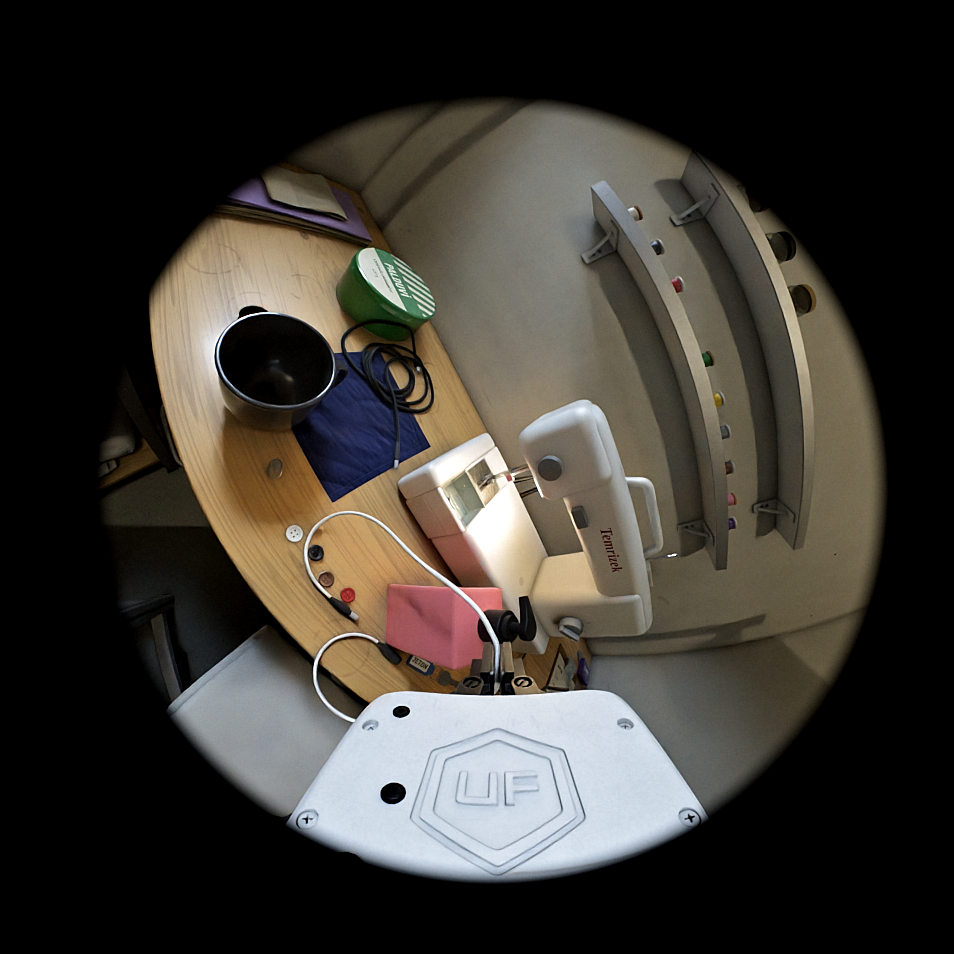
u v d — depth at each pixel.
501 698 0.067
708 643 0.556
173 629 0.273
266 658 0.245
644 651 0.698
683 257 0.235
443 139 0.221
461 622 0.188
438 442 0.416
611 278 0.314
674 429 0.392
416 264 0.433
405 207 0.354
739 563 0.420
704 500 0.398
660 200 0.191
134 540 0.238
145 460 0.260
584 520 0.247
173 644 0.256
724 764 0.225
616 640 0.728
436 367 0.468
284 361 0.189
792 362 0.178
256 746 0.157
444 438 0.432
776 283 0.136
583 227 0.279
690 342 0.252
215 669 0.182
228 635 0.409
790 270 0.136
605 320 0.359
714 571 0.462
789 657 0.326
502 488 0.394
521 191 0.272
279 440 0.196
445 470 0.289
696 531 0.421
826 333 0.144
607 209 0.201
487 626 0.138
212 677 0.171
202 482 0.125
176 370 0.101
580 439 0.213
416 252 0.416
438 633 0.189
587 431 0.209
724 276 0.216
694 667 0.541
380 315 0.303
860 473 0.176
